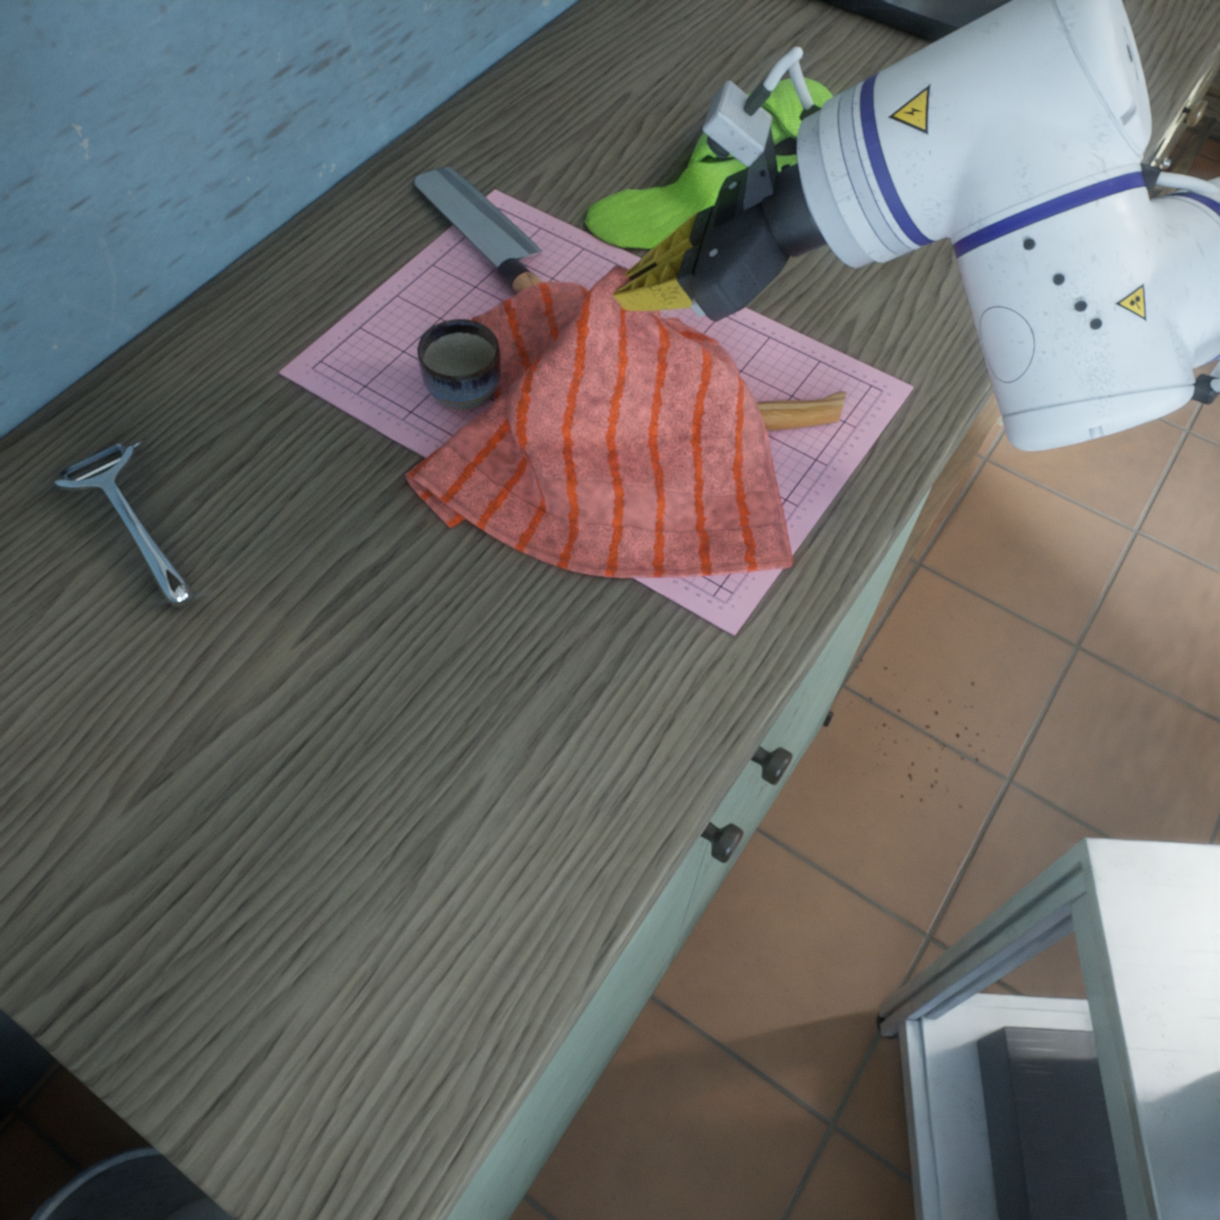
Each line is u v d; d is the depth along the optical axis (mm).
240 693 722
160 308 913
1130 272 536
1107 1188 1129
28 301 801
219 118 865
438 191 1002
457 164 1034
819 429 857
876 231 596
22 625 747
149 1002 614
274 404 862
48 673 727
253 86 878
